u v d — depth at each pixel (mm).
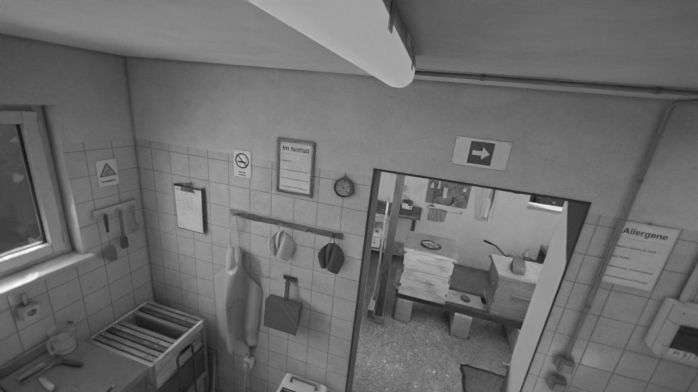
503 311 3008
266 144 1658
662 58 547
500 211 4391
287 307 1792
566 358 1472
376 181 1617
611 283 1341
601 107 1186
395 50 436
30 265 1584
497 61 738
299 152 1609
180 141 1822
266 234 1826
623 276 1319
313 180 1635
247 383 2253
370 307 3139
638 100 1147
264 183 1731
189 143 1806
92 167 1708
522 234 4390
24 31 1124
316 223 1704
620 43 483
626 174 1222
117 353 1726
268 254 1863
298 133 1586
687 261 1242
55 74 1470
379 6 296
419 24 495
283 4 189
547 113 1243
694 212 1191
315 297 1849
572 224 1385
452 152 1391
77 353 1641
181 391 1899
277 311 1818
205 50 1119
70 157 1594
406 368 2764
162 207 2013
